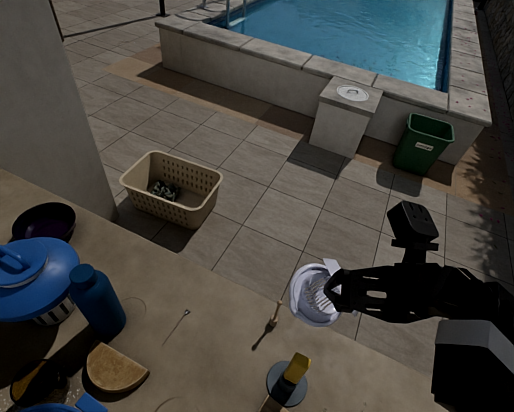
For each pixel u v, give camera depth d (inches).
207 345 27.89
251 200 90.71
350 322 68.48
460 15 196.75
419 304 12.89
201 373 26.29
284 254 78.93
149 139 105.00
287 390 25.35
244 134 113.29
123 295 30.17
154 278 31.76
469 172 112.80
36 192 37.76
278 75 121.79
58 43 49.45
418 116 105.36
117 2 197.86
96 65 136.83
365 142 118.66
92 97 118.82
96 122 108.21
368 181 102.77
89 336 27.29
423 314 13.25
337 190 97.96
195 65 134.99
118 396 24.52
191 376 26.06
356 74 114.60
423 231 13.81
